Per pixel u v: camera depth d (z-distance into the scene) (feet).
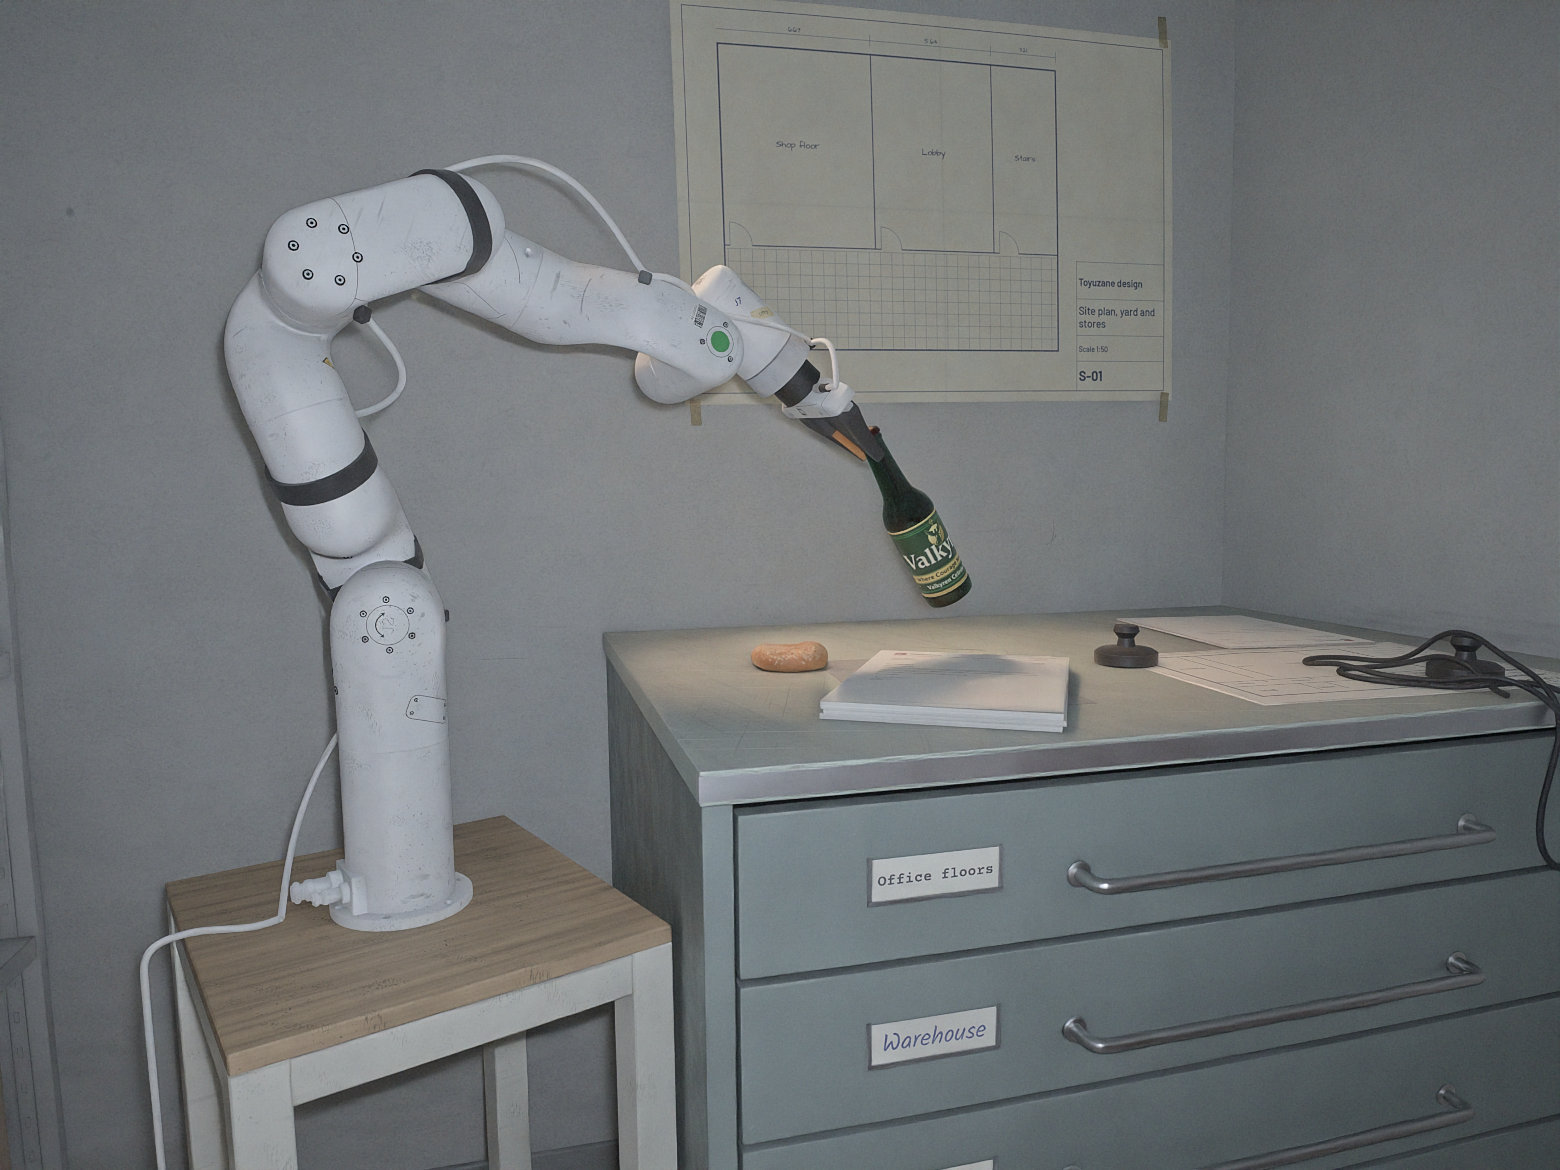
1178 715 2.975
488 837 3.640
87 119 4.183
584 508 4.860
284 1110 2.291
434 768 2.948
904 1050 2.682
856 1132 2.680
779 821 2.537
